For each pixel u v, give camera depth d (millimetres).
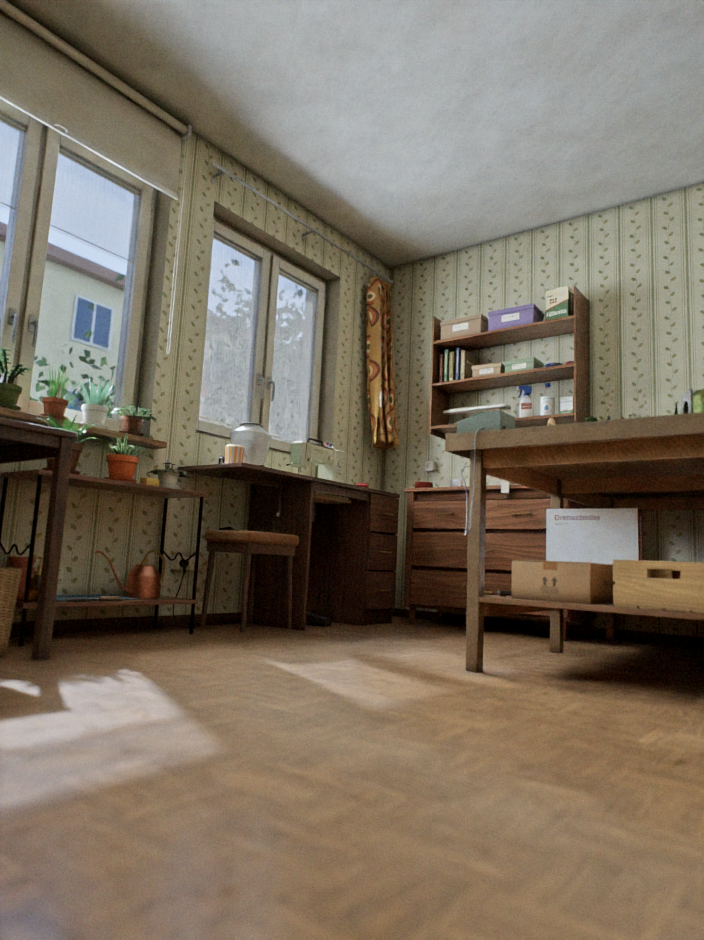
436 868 751
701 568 1855
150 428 3084
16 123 2761
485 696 1778
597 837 861
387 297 4585
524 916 656
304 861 753
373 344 4420
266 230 3789
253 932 605
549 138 3308
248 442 3230
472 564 2250
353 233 4357
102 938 584
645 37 2660
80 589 2764
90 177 3032
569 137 3293
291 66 2908
